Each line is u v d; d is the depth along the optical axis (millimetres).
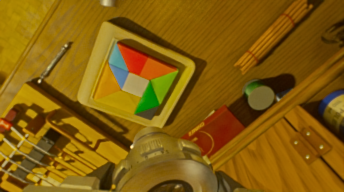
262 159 265
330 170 199
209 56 437
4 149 493
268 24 414
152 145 136
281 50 436
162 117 477
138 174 124
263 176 249
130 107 448
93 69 419
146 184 129
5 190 577
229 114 421
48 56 425
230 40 424
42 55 424
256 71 454
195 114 493
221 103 483
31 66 432
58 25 401
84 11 392
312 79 283
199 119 499
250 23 412
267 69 453
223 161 317
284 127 269
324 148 214
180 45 425
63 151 467
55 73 440
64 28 404
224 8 399
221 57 438
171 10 397
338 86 269
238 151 309
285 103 295
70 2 385
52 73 440
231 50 433
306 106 280
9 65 1116
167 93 458
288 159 238
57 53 423
